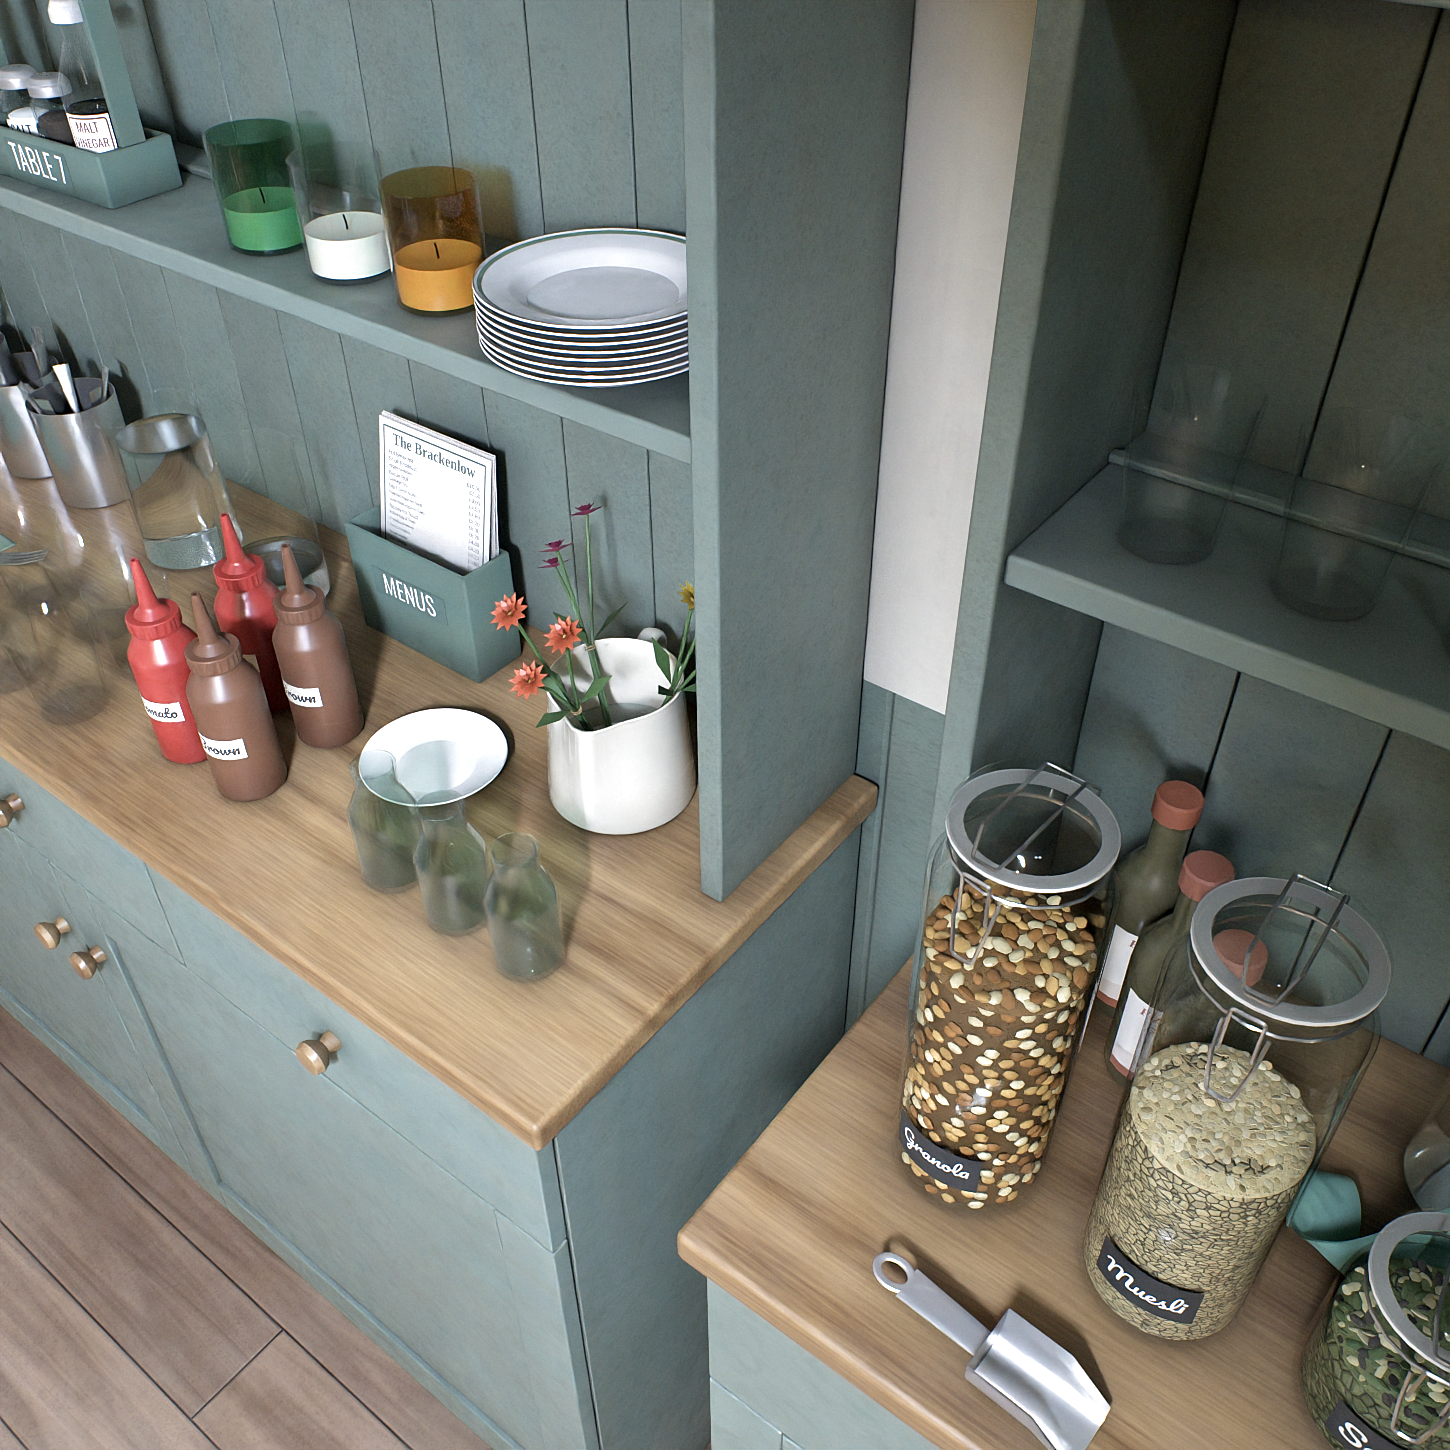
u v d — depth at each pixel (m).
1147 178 0.674
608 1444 1.313
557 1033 0.966
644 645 1.135
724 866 1.038
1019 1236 0.843
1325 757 0.868
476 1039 0.962
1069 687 0.919
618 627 1.265
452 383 1.229
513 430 1.210
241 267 1.043
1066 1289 0.816
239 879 1.086
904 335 0.922
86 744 1.218
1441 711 0.614
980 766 0.828
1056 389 0.686
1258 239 0.728
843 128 0.780
